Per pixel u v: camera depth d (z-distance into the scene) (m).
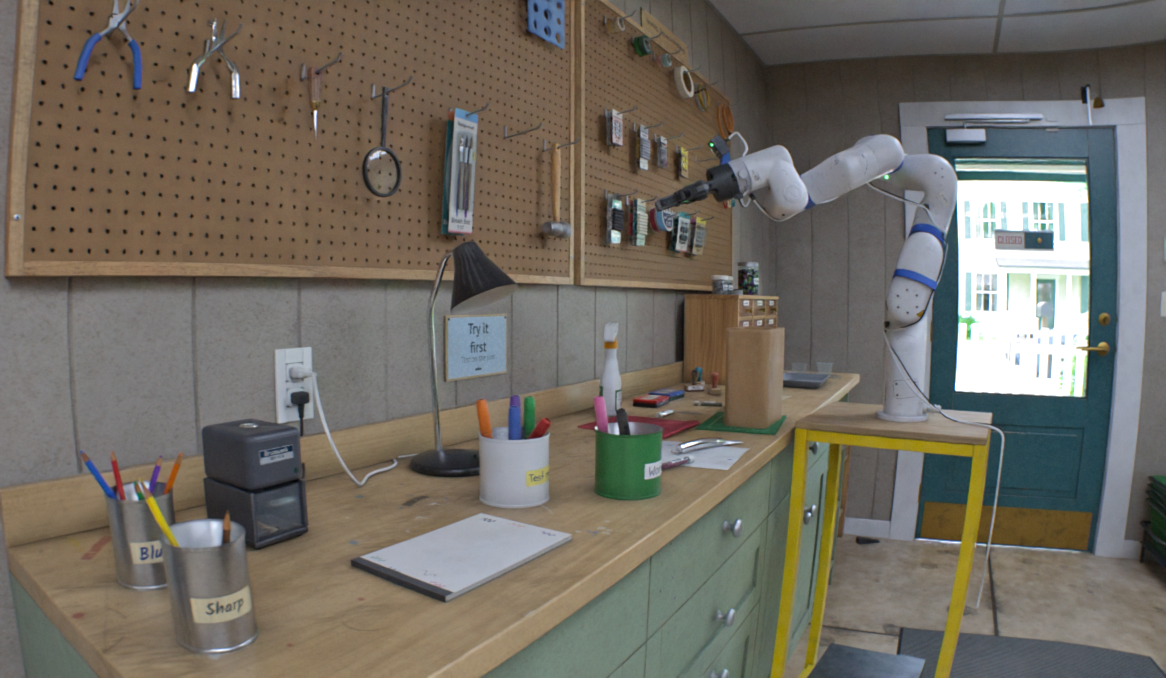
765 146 3.300
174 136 0.782
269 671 0.448
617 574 0.727
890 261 3.030
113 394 0.750
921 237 1.293
